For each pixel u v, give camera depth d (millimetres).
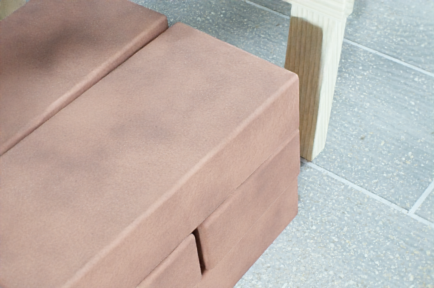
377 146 717
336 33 638
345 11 600
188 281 546
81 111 542
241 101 534
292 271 628
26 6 641
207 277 573
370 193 679
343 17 602
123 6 628
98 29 609
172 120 527
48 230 469
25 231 470
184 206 501
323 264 630
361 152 713
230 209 548
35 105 551
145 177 492
